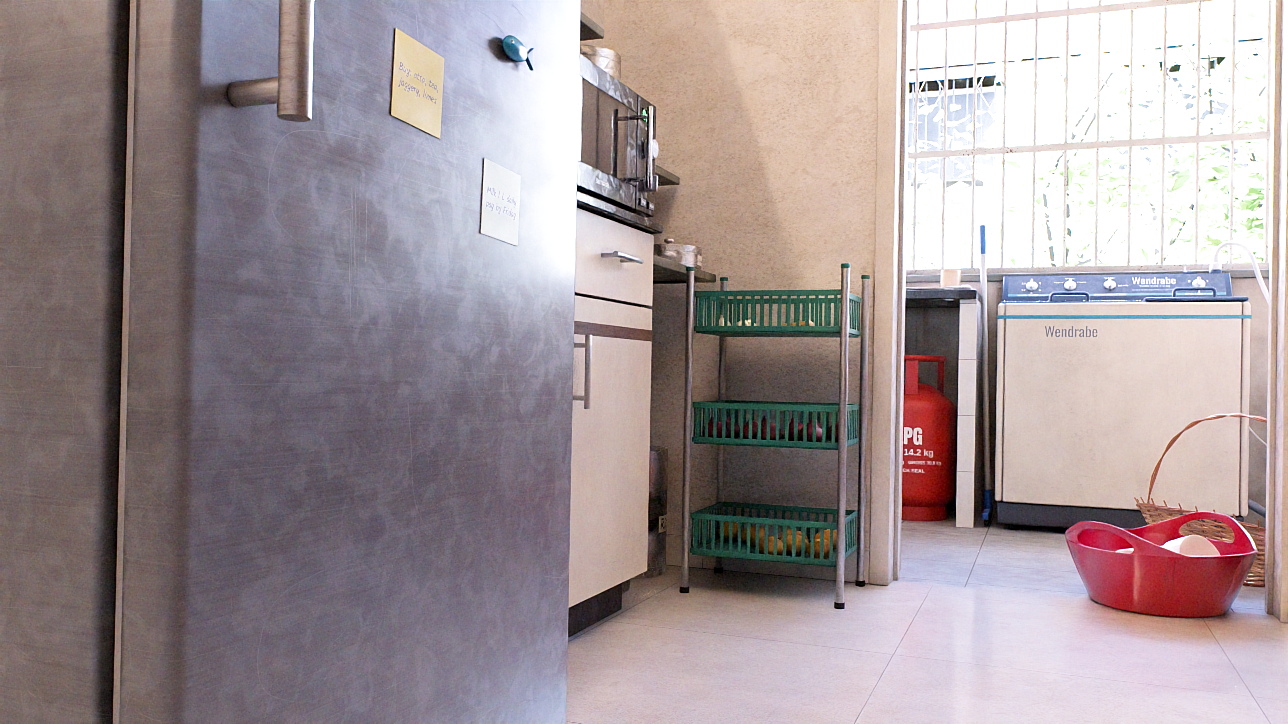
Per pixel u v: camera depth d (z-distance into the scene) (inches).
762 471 108.02
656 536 104.82
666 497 106.91
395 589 34.75
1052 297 143.30
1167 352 134.52
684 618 87.37
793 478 106.79
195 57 26.37
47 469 27.55
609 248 80.67
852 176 105.01
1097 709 65.28
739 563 108.29
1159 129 263.44
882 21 103.61
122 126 27.30
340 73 31.67
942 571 110.89
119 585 27.17
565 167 46.41
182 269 26.18
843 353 92.21
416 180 35.54
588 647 77.60
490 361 40.43
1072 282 153.20
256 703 28.69
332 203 31.40
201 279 26.60
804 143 106.90
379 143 33.55
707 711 63.43
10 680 27.94
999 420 142.04
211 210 26.88
